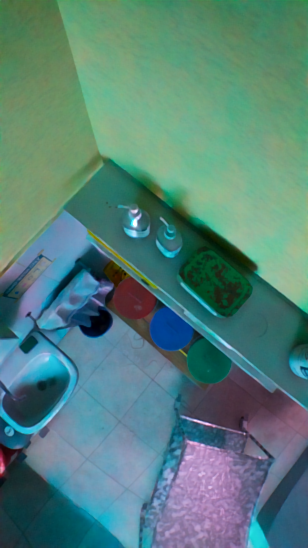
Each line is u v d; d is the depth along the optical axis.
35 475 2.226
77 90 0.734
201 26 0.360
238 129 0.492
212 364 1.780
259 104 0.419
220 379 1.766
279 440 2.338
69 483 2.226
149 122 0.661
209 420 2.363
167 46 0.436
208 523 1.542
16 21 0.467
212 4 0.321
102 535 2.147
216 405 2.386
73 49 0.602
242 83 0.407
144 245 0.953
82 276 1.481
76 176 1.012
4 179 0.738
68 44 0.591
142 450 2.304
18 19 0.468
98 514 2.178
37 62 0.563
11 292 1.156
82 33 0.530
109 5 0.426
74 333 2.465
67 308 1.641
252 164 0.538
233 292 0.851
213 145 0.571
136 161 0.879
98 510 2.185
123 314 1.823
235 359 1.202
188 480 1.597
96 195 0.982
